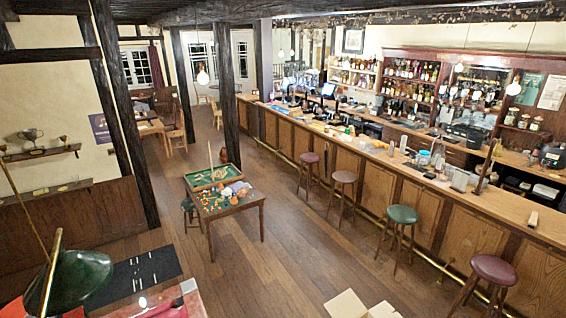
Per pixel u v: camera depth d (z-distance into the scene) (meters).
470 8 3.190
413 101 5.015
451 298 2.928
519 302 2.587
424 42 4.805
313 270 3.290
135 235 3.893
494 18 3.869
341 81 6.500
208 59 10.269
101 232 3.672
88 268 1.184
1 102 2.730
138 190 3.730
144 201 3.798
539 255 2.370
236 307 2.865
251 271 3.288
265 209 4.414
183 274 3.261
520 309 2.604
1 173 2.925
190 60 9.972
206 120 8.783
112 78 3.118
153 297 2.031
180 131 6.504
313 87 7.140
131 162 3.542
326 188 4.565
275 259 3.454
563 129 3.506
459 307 2.833
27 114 2.863
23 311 2.045
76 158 3.225
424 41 4.801
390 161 3.521
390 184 3.614
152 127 5.910
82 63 2.943
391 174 3.580
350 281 3.141
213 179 3.671
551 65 3.328
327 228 3.976
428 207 3.201
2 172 2.926
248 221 4.144
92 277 1.173
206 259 3.469
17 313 2.032
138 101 8.448
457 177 2.855
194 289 2.092
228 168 4.125
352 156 4.127
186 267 3.357
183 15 4.549
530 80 3.666
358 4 1.490
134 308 1.952
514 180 3.674
